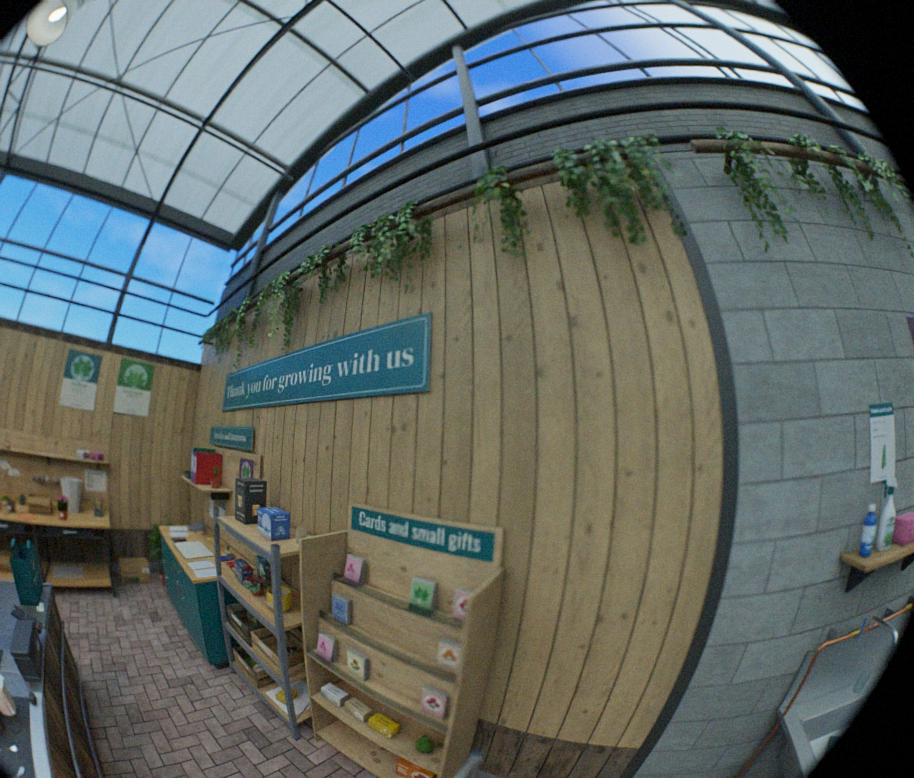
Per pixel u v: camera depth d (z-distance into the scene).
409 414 1.479
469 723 0.859
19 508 1.359
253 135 2.654
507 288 1.262
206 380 3.521
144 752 0.491
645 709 0.557
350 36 1.718
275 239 3.085
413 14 1.518
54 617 0.689
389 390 1.557
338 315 1.937
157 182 2.617
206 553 2.179
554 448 1.059
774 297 0.540
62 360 2.122
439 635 1.045
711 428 0.711
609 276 0.992
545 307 1.148
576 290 1.073
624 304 0.951
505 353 1.232
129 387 2.908
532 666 0.907
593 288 1.030
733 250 0.647
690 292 0.784
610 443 0.936
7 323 1.386
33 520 1.344
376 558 1.438
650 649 0.658
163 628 1.849
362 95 2.511
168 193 2.864
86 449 2.368
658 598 0.707
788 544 0.416
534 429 1.117
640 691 0.609
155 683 1.132
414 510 1.380
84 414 2.385
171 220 3.166
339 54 1.928
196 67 1.441
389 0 1.302
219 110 2.127
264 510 1.638
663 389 0.840
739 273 0.640
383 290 1.722
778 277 0.516
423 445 1.406
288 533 1.627
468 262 1.401
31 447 1.721
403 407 1.506
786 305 0.503
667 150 0.846
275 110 2.430
